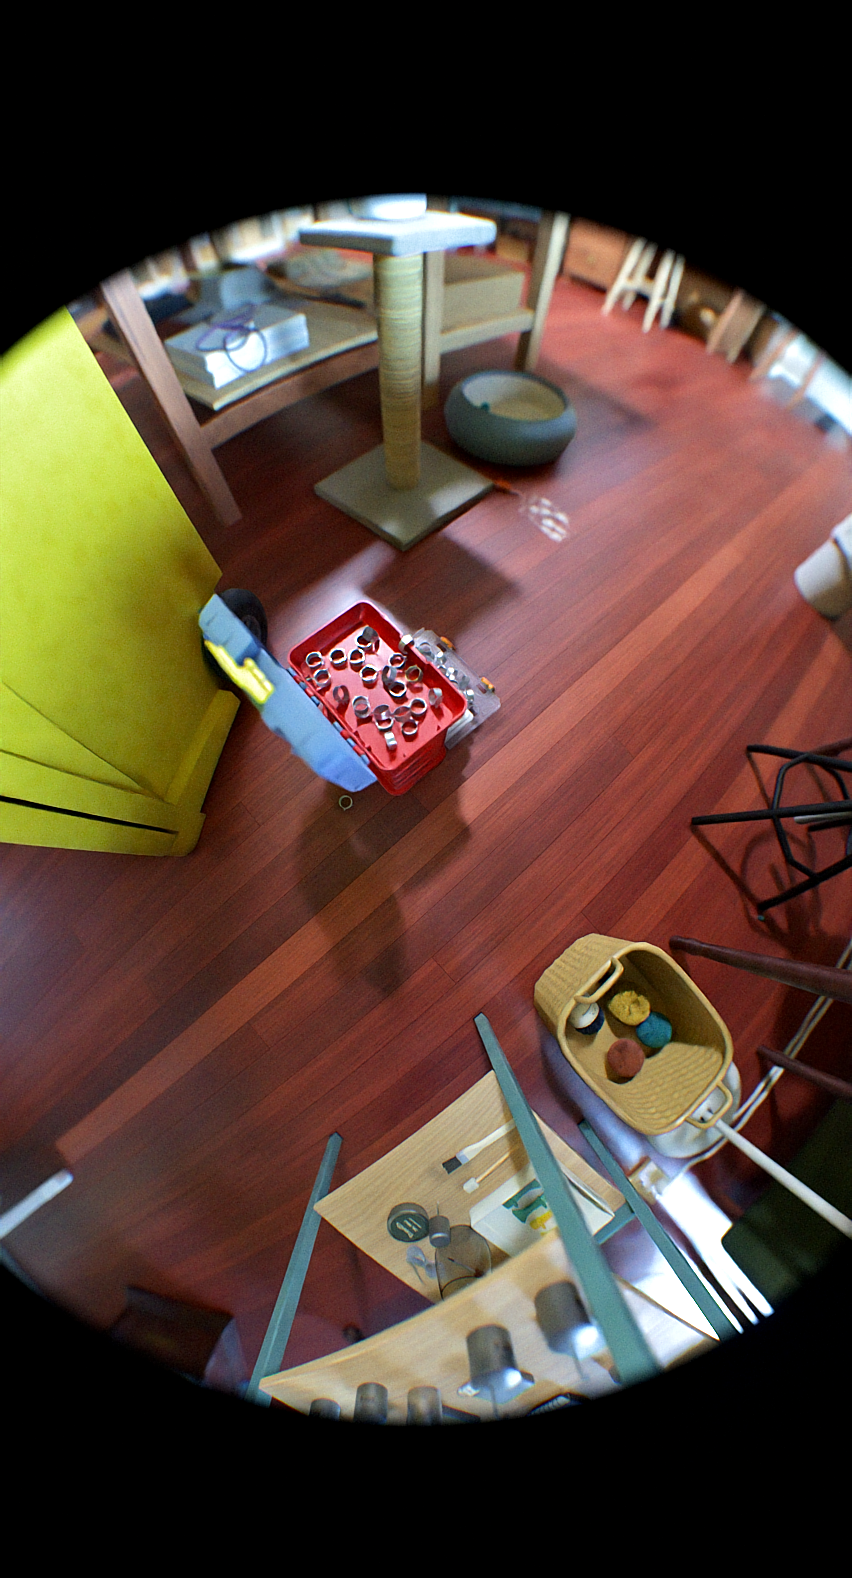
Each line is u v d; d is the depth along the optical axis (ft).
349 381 3.231
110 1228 1.876
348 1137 2.077
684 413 3.225
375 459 2.837
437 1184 1.463
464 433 2.709
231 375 2.020
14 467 0.711
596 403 3.184
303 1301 1.818
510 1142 1.498
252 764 2.474
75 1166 1.966
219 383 2.021
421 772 2.397
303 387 2.215
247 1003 2.221
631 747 2.486
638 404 3.215
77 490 0.959
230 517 2.774
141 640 1.555
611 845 2.377
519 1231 1.400
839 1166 1.299
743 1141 1.537
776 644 2.650
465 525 2.805
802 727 2.523
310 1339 1.735
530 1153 1.012
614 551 2.775
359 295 2.571
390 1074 2.150
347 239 0.948
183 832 2.171
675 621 2.664
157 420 3.211
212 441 2.163
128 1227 1.889
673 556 2.781
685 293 3.660
